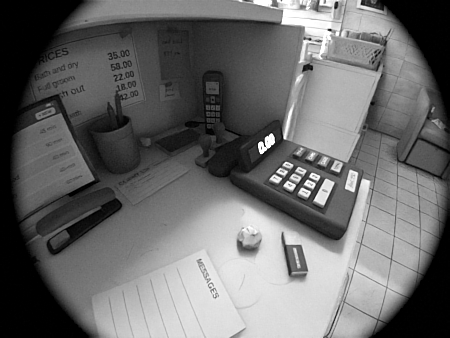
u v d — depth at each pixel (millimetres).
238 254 259
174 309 195
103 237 267
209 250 262
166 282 218
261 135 360
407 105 2055
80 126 344
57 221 227
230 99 489
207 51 460
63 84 291
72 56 283
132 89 400
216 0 212
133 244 262
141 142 437
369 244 1128
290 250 252
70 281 211
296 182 316
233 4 235
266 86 413
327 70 1105
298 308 206
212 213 312
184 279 222
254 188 324
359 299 874
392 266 1002
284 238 268
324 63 1094
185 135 487
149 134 485
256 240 256
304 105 1300
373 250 1094
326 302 210
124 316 184
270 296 217
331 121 1239
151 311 191
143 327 178
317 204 281
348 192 307
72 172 294
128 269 234
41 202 262
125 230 279
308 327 190
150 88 435
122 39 338
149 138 455
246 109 474
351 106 1119
